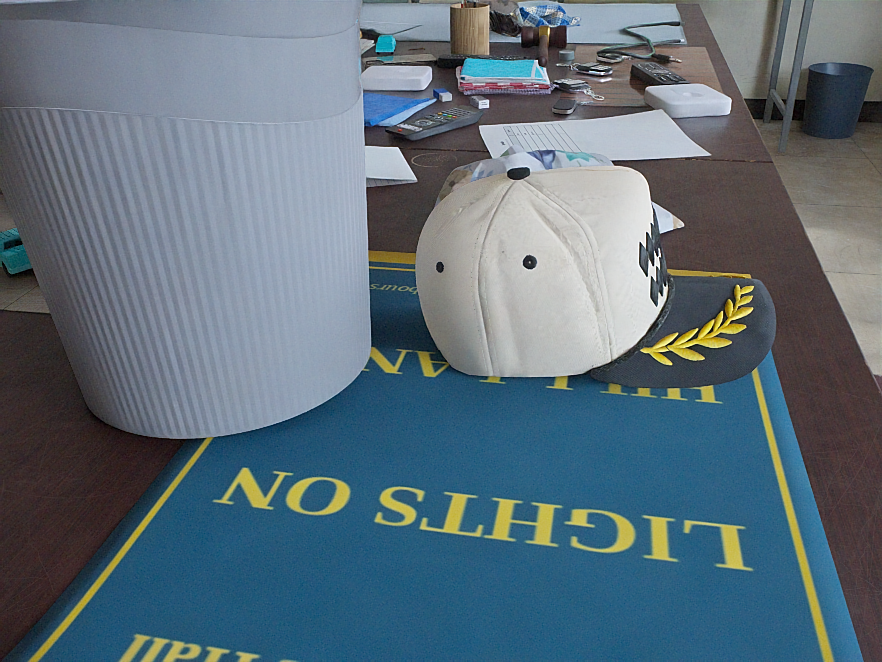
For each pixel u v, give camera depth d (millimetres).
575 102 1331
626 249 578
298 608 437
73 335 547
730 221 903
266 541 483
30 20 422
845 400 596
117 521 503
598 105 1357
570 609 432
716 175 1038
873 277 2463
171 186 469
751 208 935
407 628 424
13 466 553
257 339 535
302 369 566
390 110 1314
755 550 467
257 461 550
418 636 419
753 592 440
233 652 412
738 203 950
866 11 3715
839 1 3718
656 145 1154
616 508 500
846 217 2885
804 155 3511
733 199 962
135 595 448
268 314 531
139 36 426
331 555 471
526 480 525
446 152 1153
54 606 442
